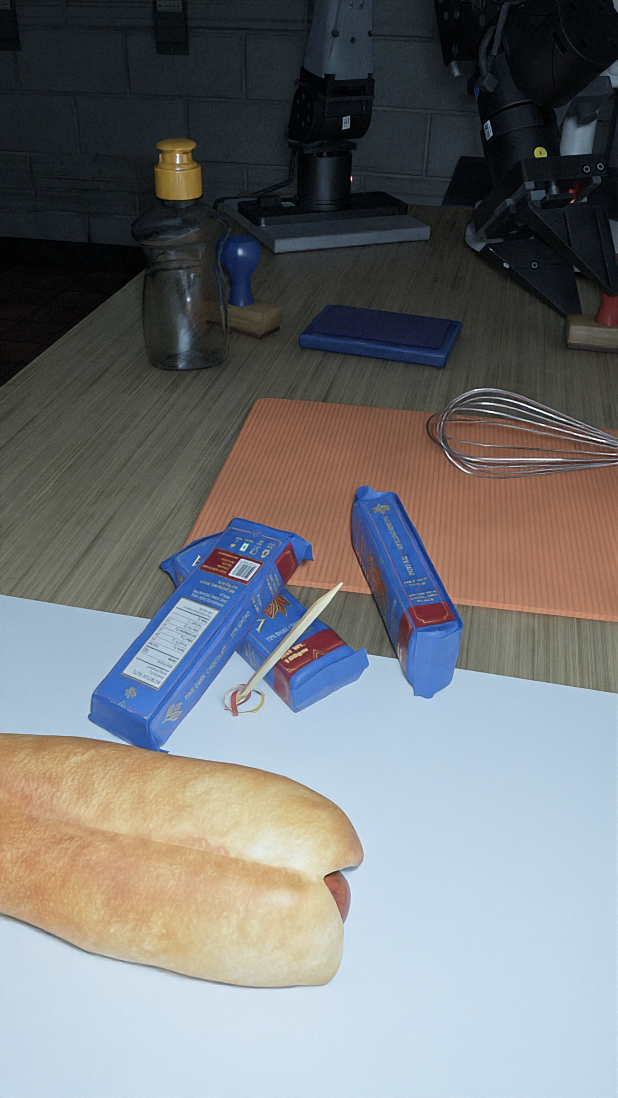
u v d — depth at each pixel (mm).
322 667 367
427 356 675
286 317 763
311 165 951
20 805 274
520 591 442
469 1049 259
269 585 378
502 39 650
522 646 413
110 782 275
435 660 370
